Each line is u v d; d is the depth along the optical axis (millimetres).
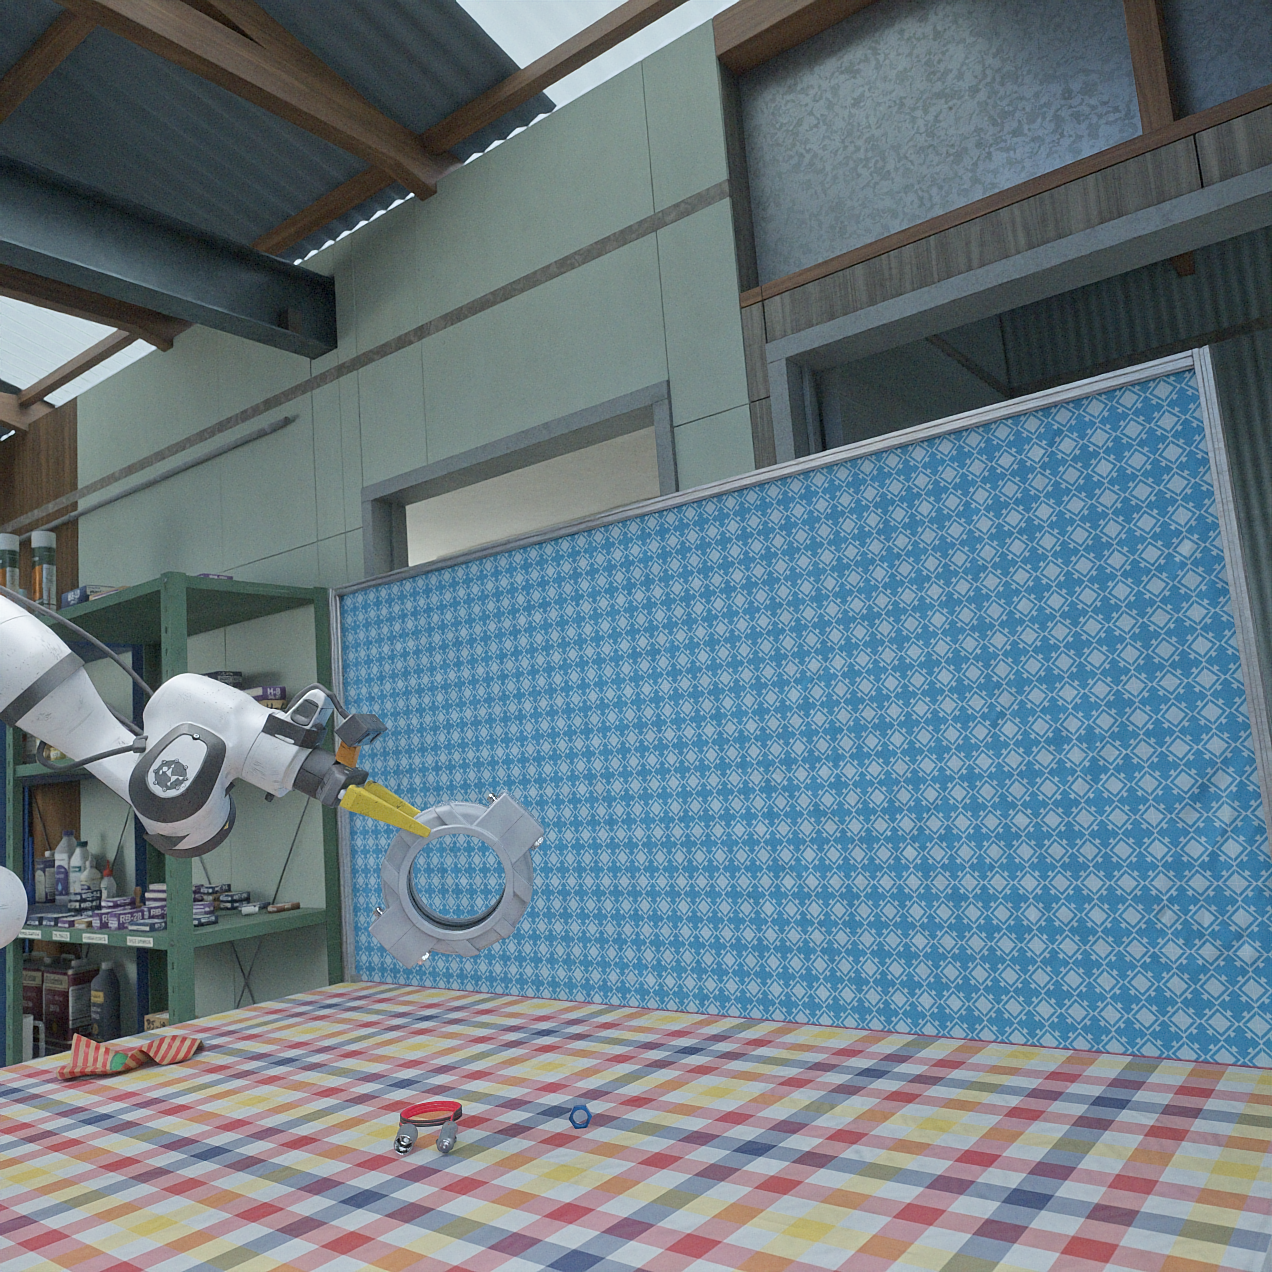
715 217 2055
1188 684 1366
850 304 1864
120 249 2400
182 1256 1001
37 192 2267
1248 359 2979
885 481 1647
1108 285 3225
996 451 1540
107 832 3405
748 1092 1361
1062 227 1644
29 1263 1013
